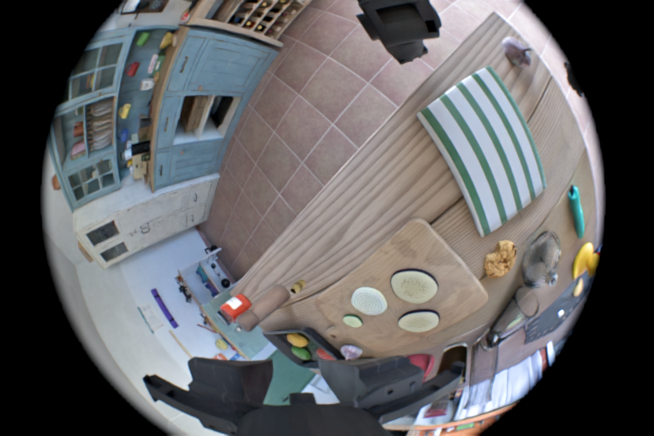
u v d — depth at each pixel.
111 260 0.933
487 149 0.166
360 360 0.077
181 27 0.473
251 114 1.488
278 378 1.774
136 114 0.841
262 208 1.718
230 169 1.827
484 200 0.185
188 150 1.344
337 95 1.094
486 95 0.141
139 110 0.846
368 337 0.351
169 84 0.710
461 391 0.949
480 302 0.203
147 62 0.565
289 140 1.367
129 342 0.645
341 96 1.084
